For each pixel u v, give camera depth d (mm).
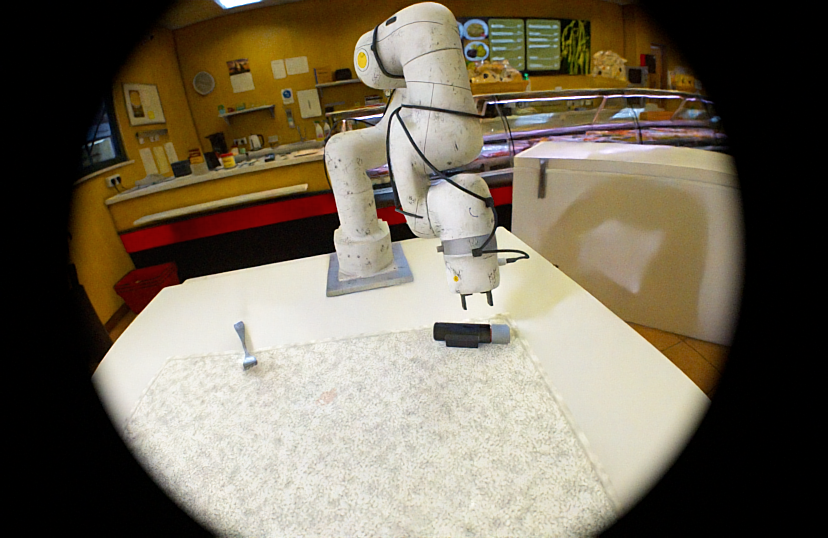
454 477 270
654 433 271
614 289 1508
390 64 382
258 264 2649
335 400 369
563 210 1521
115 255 2176
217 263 2565
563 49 4457
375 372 404
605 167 1317
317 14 3685
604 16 4344
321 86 3987
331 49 3903
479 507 242
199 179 2225
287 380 405
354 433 325
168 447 311
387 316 519
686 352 1257
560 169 1455
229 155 2286
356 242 604
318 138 3926
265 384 401
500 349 415
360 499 259
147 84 2786
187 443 319
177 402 377
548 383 352
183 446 314
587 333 422
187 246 2448
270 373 420
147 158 2780
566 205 1501
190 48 3498
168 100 3262
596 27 4407
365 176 575
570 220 1519
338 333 493
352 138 545
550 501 235
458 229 385
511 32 4216
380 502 256
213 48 3574
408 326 488
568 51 4483
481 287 398
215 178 2251
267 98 3988
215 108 3886
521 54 4378
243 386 400
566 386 349
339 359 433
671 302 1343
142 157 2694
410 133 367
